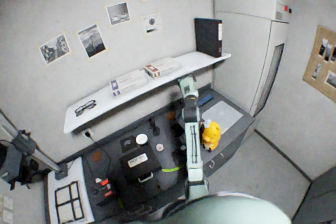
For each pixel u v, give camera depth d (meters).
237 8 0.647
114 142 0.990
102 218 0.542
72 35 0.481
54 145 0.718
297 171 1.085
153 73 0.684
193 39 0.908
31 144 0.502
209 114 1.062
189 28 0.834
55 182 0.685
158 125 1.066
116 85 0.653
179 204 1.033
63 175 0.708
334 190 0.321
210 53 0.857
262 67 0.735
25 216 0.279
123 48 0.690
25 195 0.403
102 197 0.599
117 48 0.670
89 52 0.588
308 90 0.788
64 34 0.450
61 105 0.636
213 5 0.797
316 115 0.759
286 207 0.824
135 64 0.793
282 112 1.193
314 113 0.779
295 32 0.673
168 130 1.014
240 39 0.783
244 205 0.065
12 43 0.262
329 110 0.596
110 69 0.719
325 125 0.664
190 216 0.072
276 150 1.429
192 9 0.748
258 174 1.275
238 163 1.462
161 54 0.850
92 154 0.917
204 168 0.929
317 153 0.788
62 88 0.593
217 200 0.082
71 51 0.523
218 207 0.071
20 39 0.290
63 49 0.489
